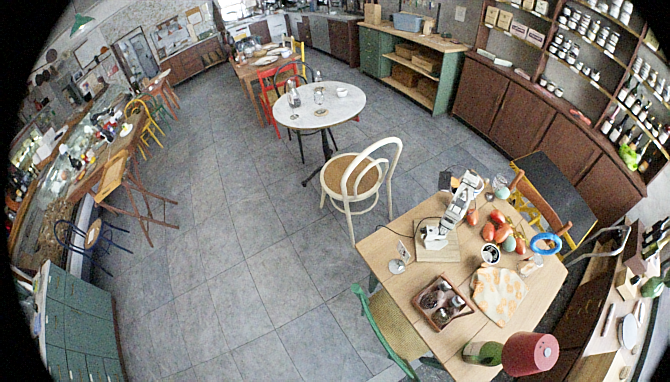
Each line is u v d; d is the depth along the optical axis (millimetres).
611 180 1015
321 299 1420
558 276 667
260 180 2049
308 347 1234
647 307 515
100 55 2244
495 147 2188
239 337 1253
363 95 1444
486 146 2223
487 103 1940
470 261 758
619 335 519
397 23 2128
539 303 622
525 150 1795
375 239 834
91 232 1215
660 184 646
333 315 1355
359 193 1334
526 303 634
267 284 1483
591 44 738
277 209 1850
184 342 1184
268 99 1974
